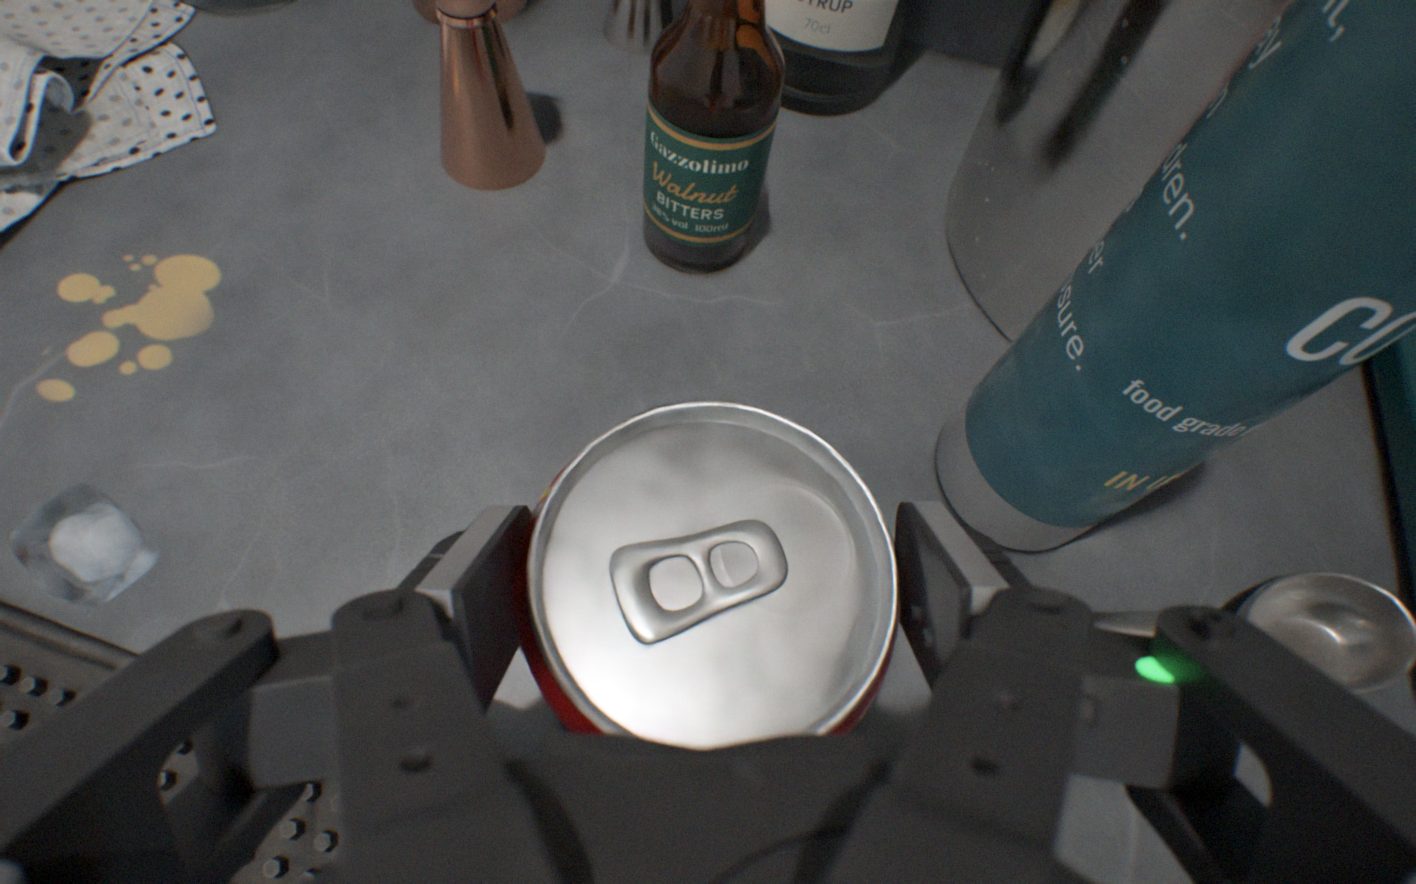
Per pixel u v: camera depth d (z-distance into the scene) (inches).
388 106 12.58
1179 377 6.08
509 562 4.78
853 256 11.96
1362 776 2.23
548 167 12.24
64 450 9.30
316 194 11.57
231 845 3.11
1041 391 7.58
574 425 10.15
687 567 4.78
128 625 8.43
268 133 12.08
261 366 10.12
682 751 2.67
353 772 2.18
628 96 13.19
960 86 14.24
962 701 2.46
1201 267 5.41
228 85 12.52
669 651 4.54
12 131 10.16
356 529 9.23
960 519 10.05
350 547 9.12
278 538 9.08
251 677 3.28
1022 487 8.51
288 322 10.47
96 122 11.69
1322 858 2.28
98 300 10.33
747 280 11.54
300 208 11.41
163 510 9.09
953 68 14.49
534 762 2.58
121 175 11.43
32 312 10.17
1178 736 3.15
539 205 11.85
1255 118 4.74
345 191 11.64
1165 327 5.92
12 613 8.02
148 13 13.16
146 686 2.95
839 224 12.25
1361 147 4.11
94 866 2.41
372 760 2.23
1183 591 9.86
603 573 4.72
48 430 9.40
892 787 2.07
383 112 12.50
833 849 2.15
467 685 2.63
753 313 11.27
